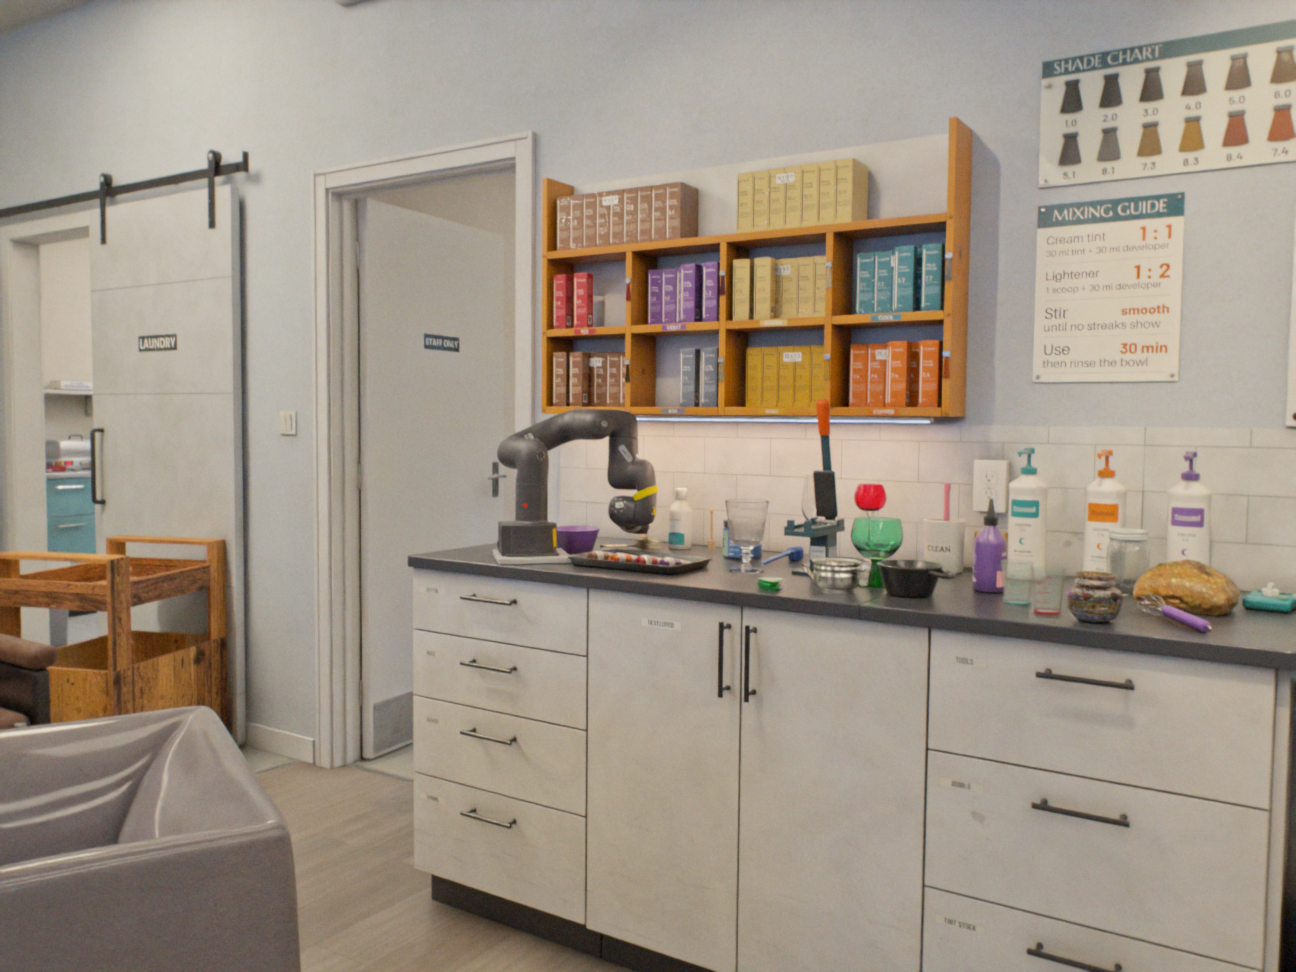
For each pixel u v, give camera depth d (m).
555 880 2.447
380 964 2.431
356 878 2.882
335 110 3.628
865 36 2.590
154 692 3.605
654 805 2.287
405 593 4.000
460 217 4.554
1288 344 2.136
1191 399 2.236
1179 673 1.713
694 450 2.898
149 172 4.233
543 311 3.002
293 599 3.863
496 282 4.441
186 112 4.084
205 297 3.969
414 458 4.018
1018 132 2.404
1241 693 1.666
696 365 2.764
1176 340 2.242
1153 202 2.255
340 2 3.542
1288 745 1.716
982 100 2.444
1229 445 2.194
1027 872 1.860
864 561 2.603
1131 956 1.772
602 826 2.366
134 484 4.278
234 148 3.934
